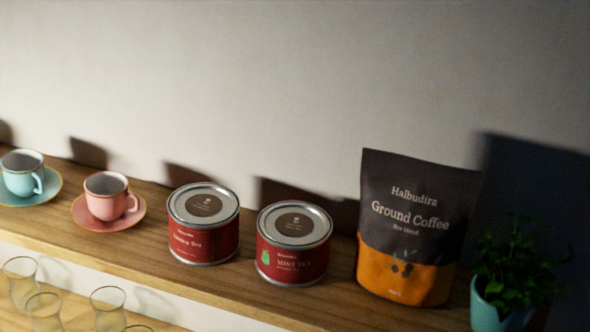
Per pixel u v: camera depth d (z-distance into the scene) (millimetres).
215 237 1222
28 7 1318
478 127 1119
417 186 1104
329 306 1184
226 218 1218
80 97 1371
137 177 1412
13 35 1360
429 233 1111
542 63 1041
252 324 1485
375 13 1094
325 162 1245
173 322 1566
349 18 1112
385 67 1128
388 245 1139
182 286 1220
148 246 1284
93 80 1341
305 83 1190
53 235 1306
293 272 1197
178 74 1269
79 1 1272
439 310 1175
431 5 1059
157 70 1281
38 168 1341
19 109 1440
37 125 1443
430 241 1114
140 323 1569
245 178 1321
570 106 1055
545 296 1068
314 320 1164
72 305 1607
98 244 1289
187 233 1221
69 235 1306
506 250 1094
